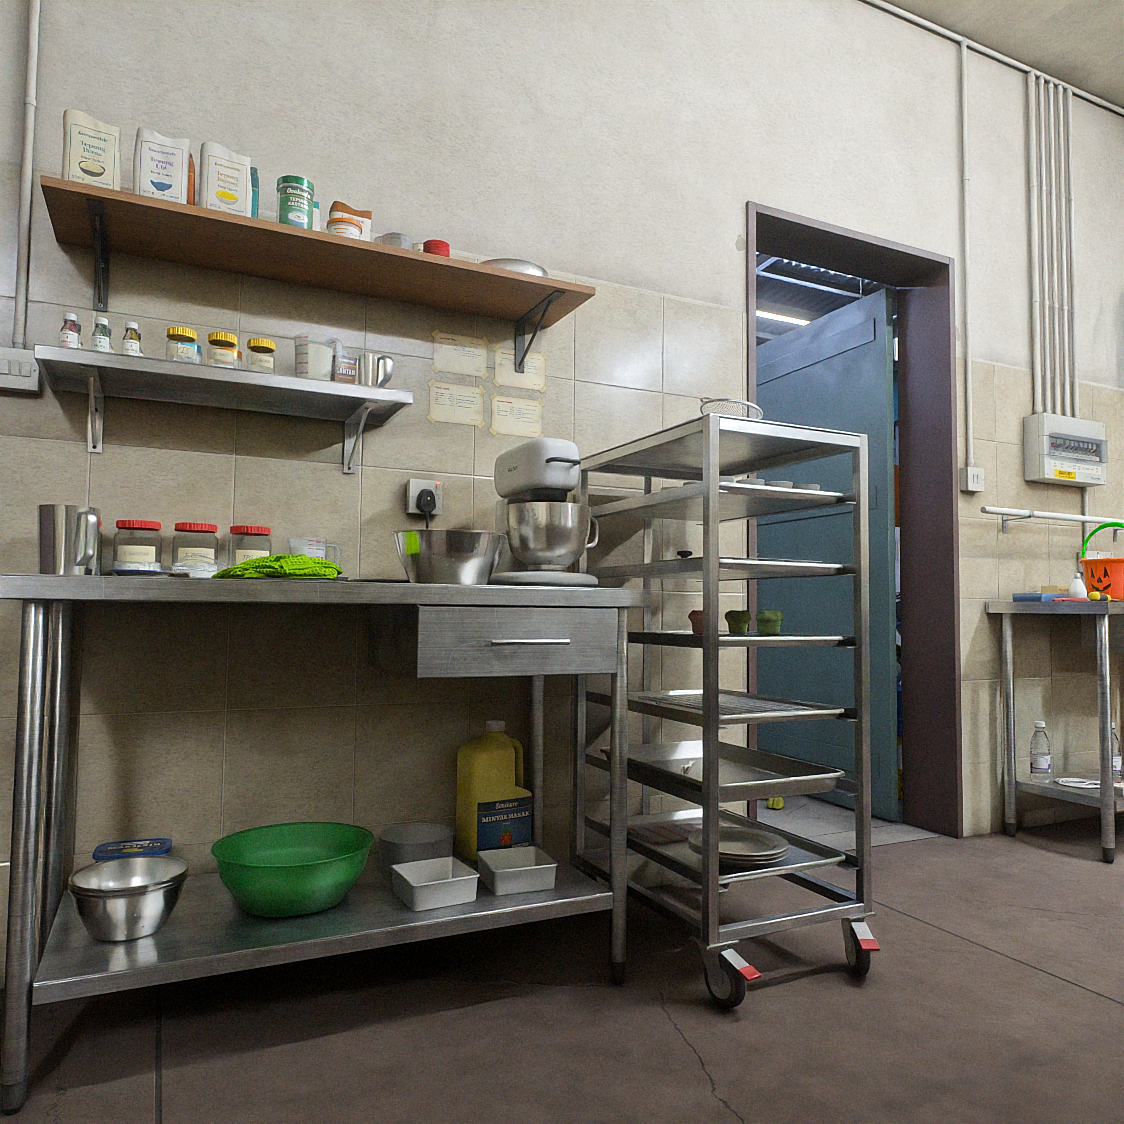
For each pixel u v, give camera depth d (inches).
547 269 92.91
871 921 85.04
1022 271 129.02
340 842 72.14
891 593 126.80
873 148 116.06
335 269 77.03
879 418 129.54
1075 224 135.43
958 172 123.57
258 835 70.95
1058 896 93.26
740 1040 61.12
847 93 114.35
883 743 126.64
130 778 72.58
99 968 54.05
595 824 85.79
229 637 76.61
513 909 65.88
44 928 66.84
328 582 59.51
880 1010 65.98
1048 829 122.44
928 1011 65.91
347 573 81.54
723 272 103.64
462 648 63.91
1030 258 130.01
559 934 80.71
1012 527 124.96
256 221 68.67
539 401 91.41
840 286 212.78
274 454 79.04
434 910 65.11
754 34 107.56
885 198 116.65
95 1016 63.63
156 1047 59.37
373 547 82.77
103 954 56.22
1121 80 133.85
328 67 83.18
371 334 83.64
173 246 72.49
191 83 77.51
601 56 97.26
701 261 102.24
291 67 81.59
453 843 84.99
